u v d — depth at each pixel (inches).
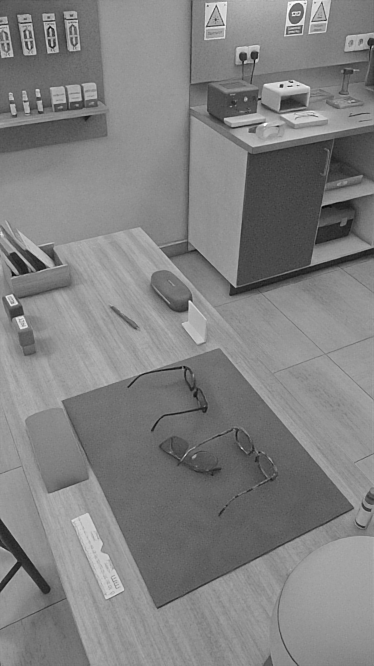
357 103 117.39
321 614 21.51
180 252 136.97
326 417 96.29
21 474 86.03
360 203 133.06
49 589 71.87
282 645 22.57
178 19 104.33
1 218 110.88
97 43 99.53
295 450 43.48
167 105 113.34
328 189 122.69
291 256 121.64
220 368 50.66
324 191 122.57
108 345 53.13
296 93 112.61
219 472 41.74
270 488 40.72
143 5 100.01
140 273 62.93
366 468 88.03
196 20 105.38
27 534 78.19
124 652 32.06
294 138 102.51
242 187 105.91
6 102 98.19
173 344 53.41
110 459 42.51
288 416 46.45
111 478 41.16
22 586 72.45
